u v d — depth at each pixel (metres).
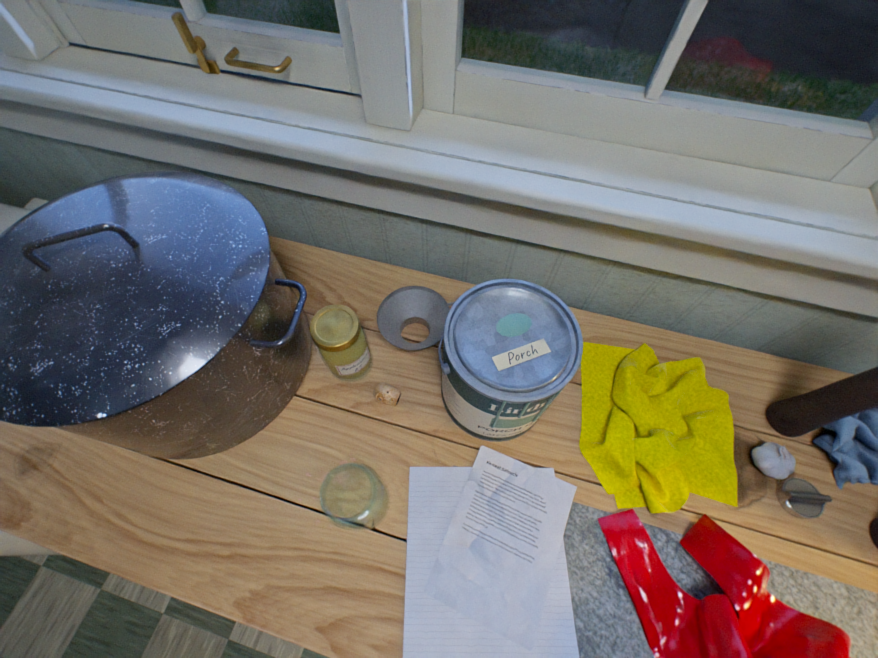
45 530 0.556
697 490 0.579
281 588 0.523
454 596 0.516
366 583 0.526
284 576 0.530
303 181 0.661
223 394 0.483
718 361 0.678
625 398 0.614
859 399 0.502
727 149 0.534
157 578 0.529
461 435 0.619
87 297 0.416
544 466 0.597
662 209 0.506
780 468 0.558
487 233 0.668
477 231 0.671
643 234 0.557
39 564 1.297
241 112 0.601
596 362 0.676
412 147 0.564
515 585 0.521
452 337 0.486
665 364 0.660
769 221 0.496
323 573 0.531
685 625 0.491
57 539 0.551
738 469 0.594
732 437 0.615
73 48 0.686
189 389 0.435
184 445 0.529
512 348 0.480
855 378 0.507
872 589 0.523
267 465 0.598
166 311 0.420
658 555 0.528
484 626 0.501
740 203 0.511
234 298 0.444
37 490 0.581
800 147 0.507
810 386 0.657
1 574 1.284
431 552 0.540
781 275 0.550
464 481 0.583
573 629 0.500
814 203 0.511
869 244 0.478
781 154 0.520
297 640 0.497
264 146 0.581
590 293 0.725
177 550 0.544
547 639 0.495
